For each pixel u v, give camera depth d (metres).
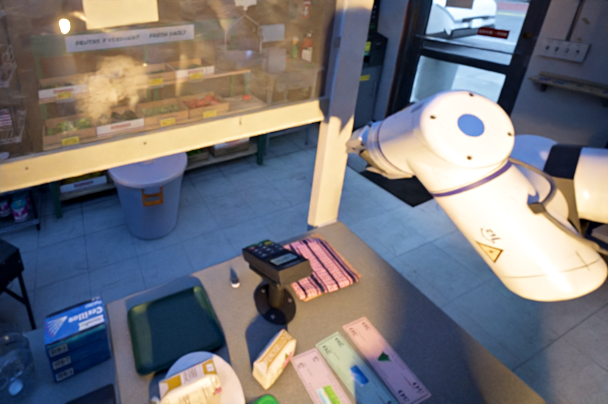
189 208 2.450
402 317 0.754
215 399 0.568
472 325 1.608
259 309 0.776
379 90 3.395
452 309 1.684
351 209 2.386
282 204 2.459
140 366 0.672
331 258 0.891
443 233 2.152
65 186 2.417
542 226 0.364
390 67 3.240
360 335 0.719
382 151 0.509
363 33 0.843
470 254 1.993
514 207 0.375
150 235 2.145
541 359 1.464
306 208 2.411
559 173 0.411
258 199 2.520
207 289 0.834
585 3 1.970
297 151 3.146
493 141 0.374
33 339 0.734
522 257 0.368
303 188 2.626
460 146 0.378
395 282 0.836
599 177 0.406
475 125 0.382
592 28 1.959
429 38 2.872
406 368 0.659
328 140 0.926
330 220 1.046
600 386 1.366
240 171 2.869
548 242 0.359
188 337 0.724
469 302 1.715
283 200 2.500
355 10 0.809
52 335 0.636
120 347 0.713
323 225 1.027
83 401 0.511
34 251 2.119
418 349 0.691
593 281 0.342
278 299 0.765
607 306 1.674
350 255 0.917
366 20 0.833
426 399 0.612
